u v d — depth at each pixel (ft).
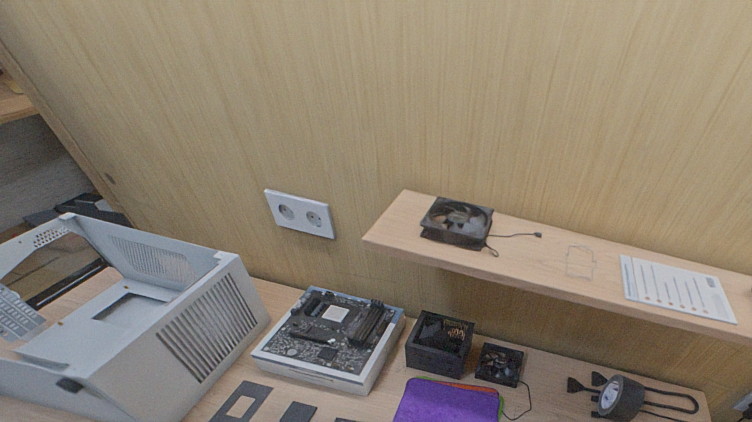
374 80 1.914
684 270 2.229
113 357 1.835
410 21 1.697
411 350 2.728
